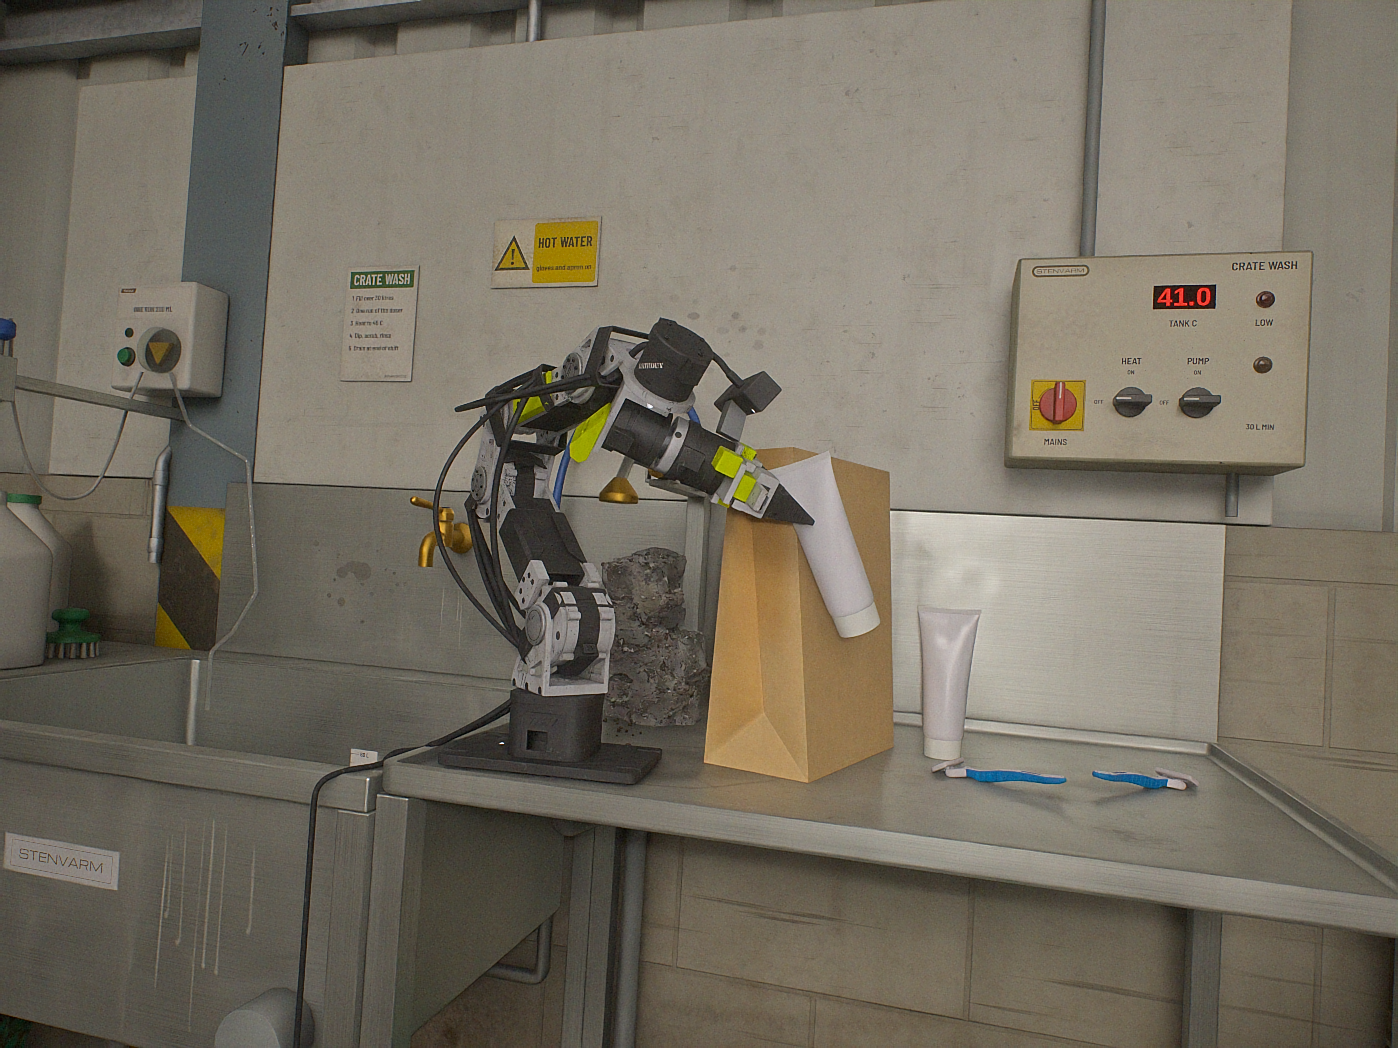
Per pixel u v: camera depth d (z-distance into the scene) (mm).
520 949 1519
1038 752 1196
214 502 1715
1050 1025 1302
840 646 1047
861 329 1417
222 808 936
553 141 1570
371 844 864
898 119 1417
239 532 1690
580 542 1511
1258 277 1167
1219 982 1192
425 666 1576
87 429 1809
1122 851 779
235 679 1570
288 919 909
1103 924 1290
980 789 972
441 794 844
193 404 1738
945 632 1131
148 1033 947
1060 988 1300
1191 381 1182
